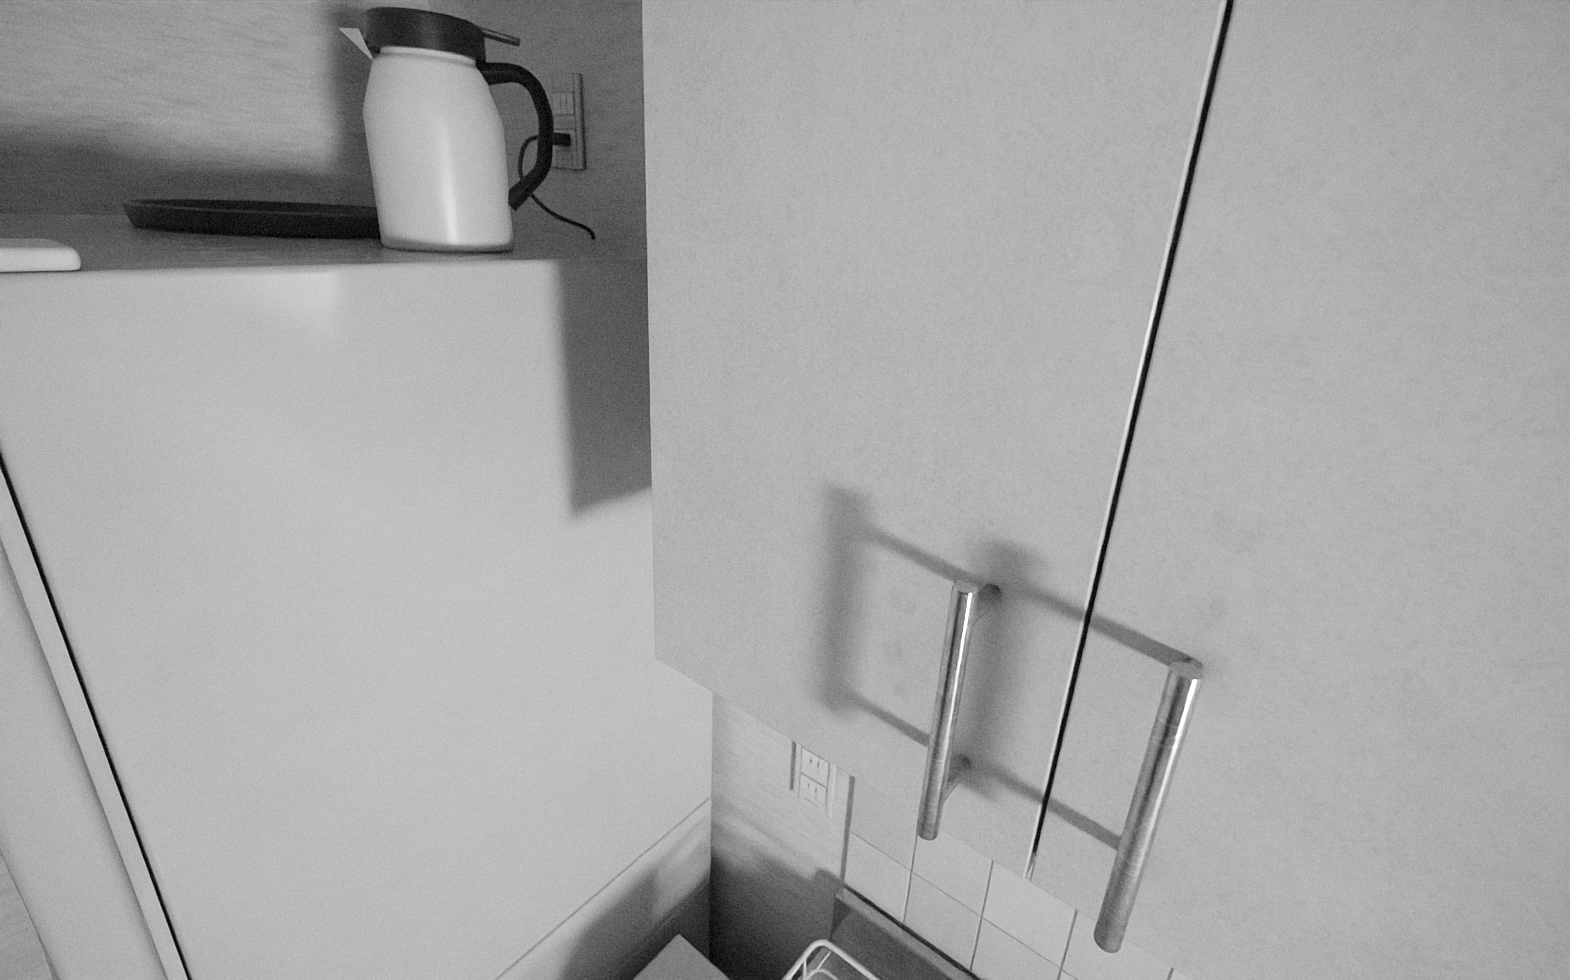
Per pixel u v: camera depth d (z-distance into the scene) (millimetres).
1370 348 252
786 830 1122
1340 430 264
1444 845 276
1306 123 248
